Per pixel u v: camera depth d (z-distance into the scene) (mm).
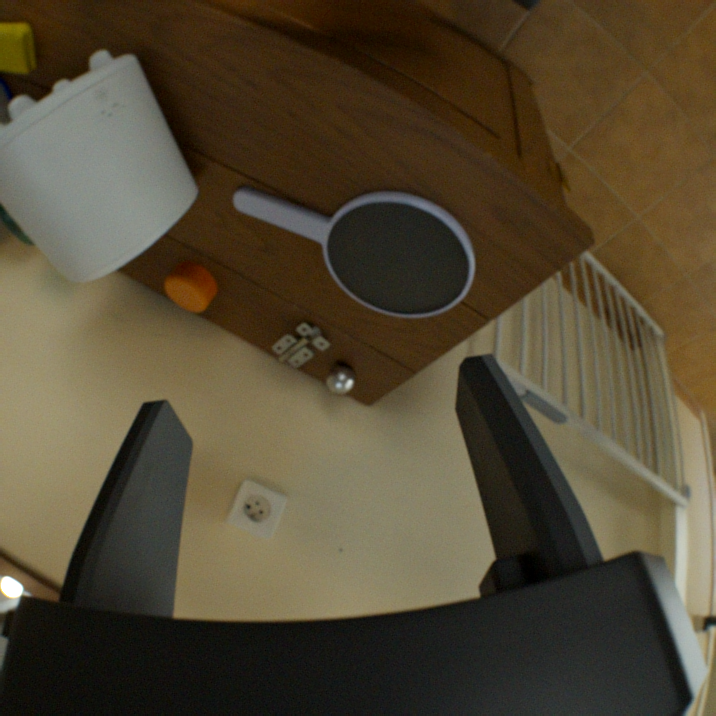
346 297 472
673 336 1239
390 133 288
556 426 890
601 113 781
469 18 717
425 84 343
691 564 961
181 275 493
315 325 537
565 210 294
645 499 956
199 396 578
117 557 64
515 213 308
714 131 643
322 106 285
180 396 565
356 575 553
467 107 360
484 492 83
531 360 952
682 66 566
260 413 608
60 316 528
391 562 584
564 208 295
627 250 1070
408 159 303
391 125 282
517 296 381
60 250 277
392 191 334
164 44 259
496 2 658
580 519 53
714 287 995
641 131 762
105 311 565
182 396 567
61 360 504
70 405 486
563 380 734
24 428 441
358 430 665
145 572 71
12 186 219
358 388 637
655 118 714
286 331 572
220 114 313
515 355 930
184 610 436
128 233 290
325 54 248
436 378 787
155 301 610
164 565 80
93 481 460
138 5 227
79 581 54
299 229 391
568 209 300
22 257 531
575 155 912
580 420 693
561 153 925
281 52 251
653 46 569
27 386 465
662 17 498
